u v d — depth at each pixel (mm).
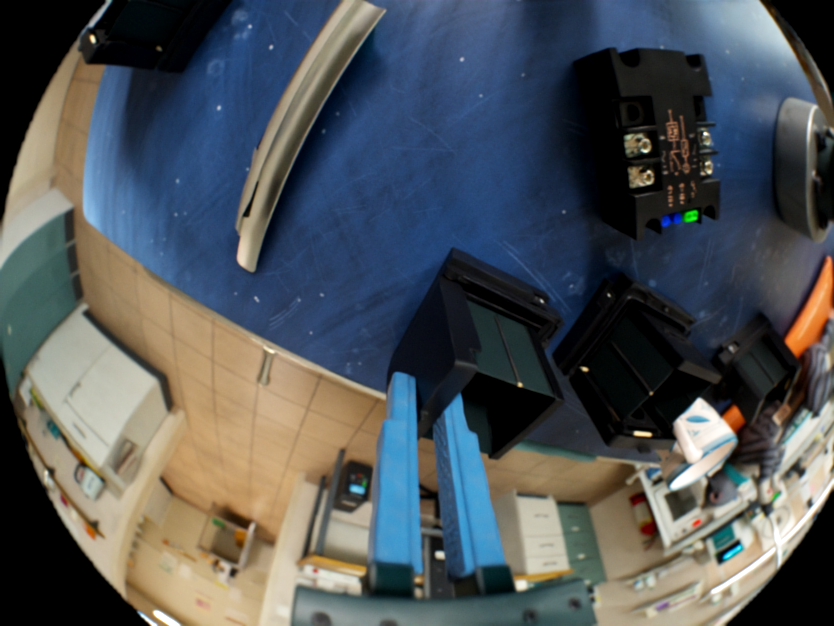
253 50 121
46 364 611
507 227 181
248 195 145
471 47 128
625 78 99
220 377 1358
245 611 2213
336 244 187
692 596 636
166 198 164
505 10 115
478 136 154
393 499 81
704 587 654
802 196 109
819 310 197
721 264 187
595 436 298
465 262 174
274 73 131
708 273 192
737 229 170
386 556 61
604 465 1807
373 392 315
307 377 1310
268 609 845
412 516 77
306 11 112
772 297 204
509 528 1696
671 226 175
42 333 631
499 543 73
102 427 795
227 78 128
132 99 117
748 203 158
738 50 92
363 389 313
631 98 113
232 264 193
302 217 177
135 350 1324
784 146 112
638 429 176
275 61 127
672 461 197
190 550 2610
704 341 230
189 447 1934
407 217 178
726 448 187
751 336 208
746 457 260
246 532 2842
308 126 135
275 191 157
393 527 71
